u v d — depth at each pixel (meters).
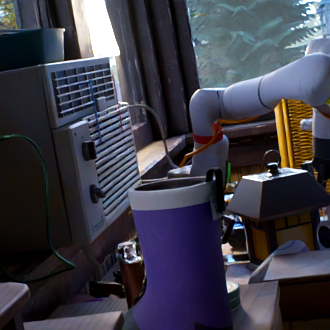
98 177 1.557
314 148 1.812
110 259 2.085
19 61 1.454
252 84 1.596
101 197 1.504
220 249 0.987
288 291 1.445
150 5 3.075
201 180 1.009
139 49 3.036
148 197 0.967
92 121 1.569
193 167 1.764
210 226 0.967
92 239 1.460
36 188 1.452
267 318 1.173
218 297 0.980
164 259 0.977
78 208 1.445
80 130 1.483
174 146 2.831
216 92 1.712
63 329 0.801
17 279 1.312
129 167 1.827
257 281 1.620
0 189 1.464
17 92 1.432
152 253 0.985
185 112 3.114
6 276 1.328
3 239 1.477
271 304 1.232
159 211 0.964
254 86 1.586
